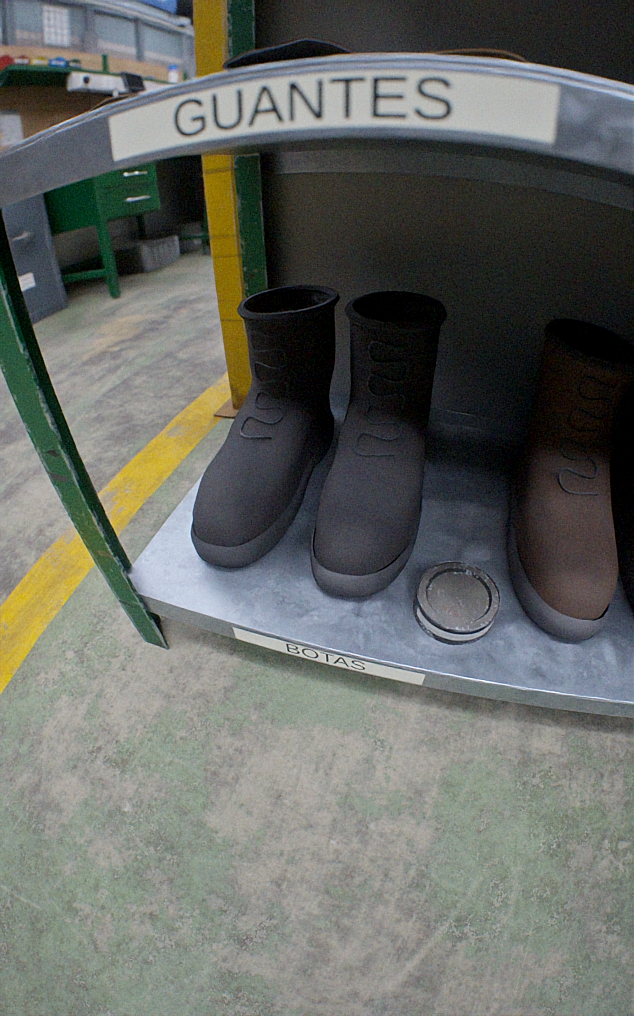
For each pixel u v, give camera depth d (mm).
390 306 451
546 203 373
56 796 307
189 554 413
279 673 425
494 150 286
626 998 167
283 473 412
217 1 322
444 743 369
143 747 357
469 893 264
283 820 316
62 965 191
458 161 367
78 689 395
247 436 421
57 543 555
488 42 266
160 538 429
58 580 505
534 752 355
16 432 804
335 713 394
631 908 229
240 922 247
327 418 525
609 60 238
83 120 116
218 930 240
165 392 902
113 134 120
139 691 401
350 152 387
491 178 370
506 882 268
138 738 363
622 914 227
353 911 258
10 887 231
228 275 636
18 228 1258
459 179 384
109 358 1093
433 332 378
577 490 363
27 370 215
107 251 1526
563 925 231
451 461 531
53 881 246
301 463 453
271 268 514
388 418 416
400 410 415
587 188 343
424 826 311
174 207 2711
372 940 239
